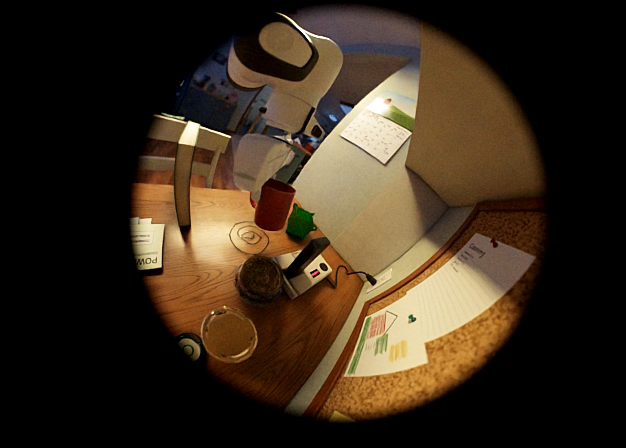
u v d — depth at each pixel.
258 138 0.108
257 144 0.106
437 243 0.254
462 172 0.157
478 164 0.105
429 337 0.065
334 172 0.574
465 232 0.158
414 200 0.390
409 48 0.280
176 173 0.071
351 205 0.539
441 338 0.052
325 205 0.597
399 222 0.415
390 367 0.055
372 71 0.817
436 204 0.354
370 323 0.172
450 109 0.080
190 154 0.081
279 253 0.312
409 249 0.401
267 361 0.076
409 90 0.377
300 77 0.087
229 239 0.216
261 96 3.311
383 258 0.440
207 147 0.244
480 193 0.139
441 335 0.056
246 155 0.104
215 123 1.419
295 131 0.167
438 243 0.250
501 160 0.058
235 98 1.482
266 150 0.112
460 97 0.053
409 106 0.392
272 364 0.075
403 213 0.409
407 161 0.352
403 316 0.132
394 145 0.441
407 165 0.380
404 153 0.433
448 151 0.154
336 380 0.060
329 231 0.589
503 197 0.082
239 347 0.053
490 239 0.086
